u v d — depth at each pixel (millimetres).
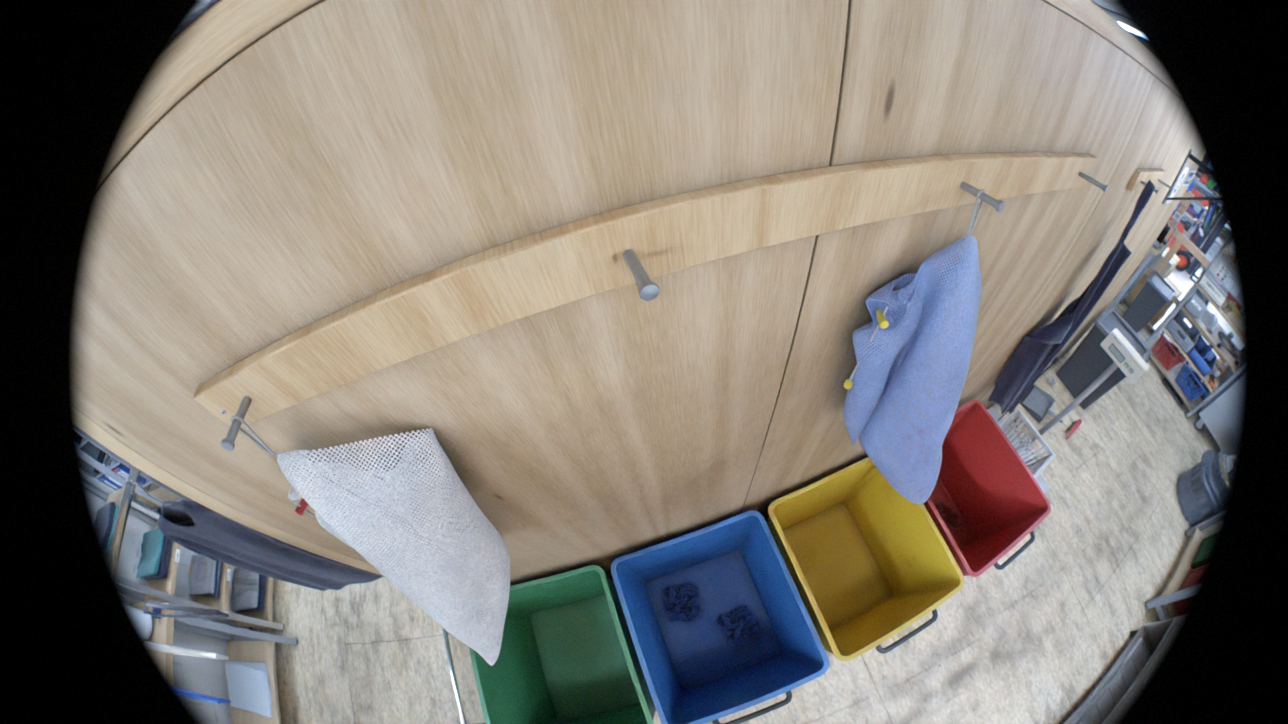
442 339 318
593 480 676
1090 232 649
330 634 1405
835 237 402
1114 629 915
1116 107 324
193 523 505
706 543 1256
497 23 169
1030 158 358
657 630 1293
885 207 362
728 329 468
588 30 190
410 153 210
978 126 321
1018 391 1166
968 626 1221
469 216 262
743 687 973
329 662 1304
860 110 283
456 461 499
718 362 515
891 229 418
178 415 252
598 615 1406
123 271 135
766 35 218
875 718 1076
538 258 292
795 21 212
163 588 776
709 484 897
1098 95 301
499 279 294
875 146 318
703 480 860
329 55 140
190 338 212
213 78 106
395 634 1443
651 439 622
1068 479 1498
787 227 347
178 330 200
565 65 204
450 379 381
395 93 177
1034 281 718
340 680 1250
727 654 1265
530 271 299
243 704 890
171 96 93
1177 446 1334
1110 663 816
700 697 1021
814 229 359
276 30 111
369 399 359
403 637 1436
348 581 932
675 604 1400
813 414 778
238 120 135
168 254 157
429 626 1480
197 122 117
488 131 221
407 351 312
